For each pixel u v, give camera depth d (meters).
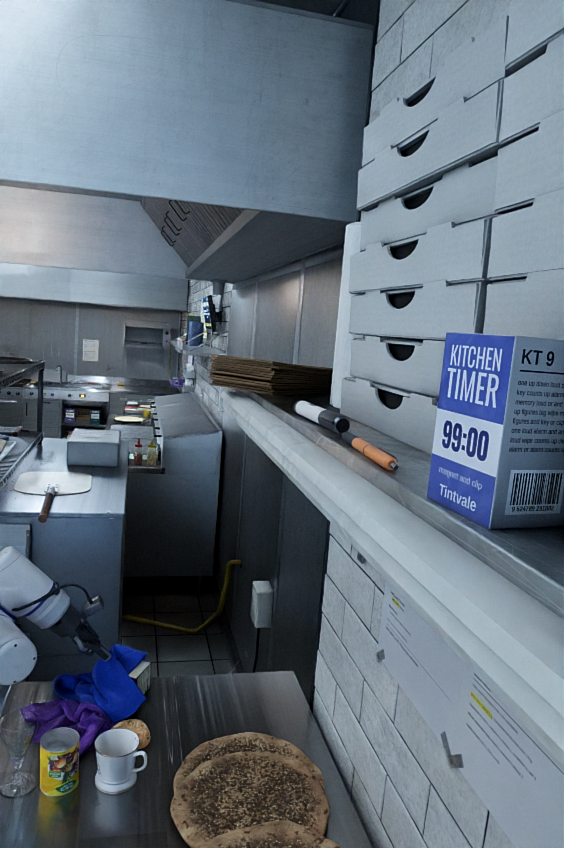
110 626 2.164
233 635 3.481
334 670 1.435
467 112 0.478
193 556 4.174
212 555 4.203
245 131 1.411
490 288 0.449
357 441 0.517
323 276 2.079
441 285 0.515
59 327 8.547
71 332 8.594
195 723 1.467
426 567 0.311
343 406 0.745
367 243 0.704
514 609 0.256
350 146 1.470
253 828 0.978
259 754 1.333
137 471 3.990
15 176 1.320
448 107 0.506
